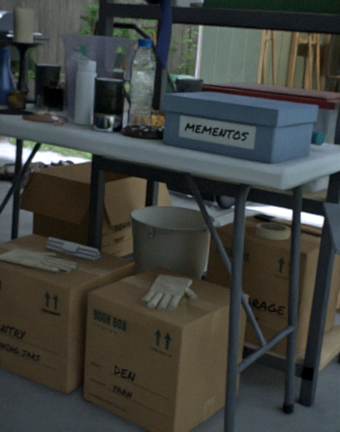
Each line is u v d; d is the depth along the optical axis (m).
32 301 1.899
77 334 1.885
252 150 1.402
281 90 1.955
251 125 1.394
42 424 1.747
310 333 1.888
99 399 1.845
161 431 1.729
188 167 1.455
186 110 1.471
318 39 7.495
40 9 11.236
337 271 2.118
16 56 6.458
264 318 1.984
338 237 1.182
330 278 1.852
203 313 1.725
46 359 1.911
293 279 1.796
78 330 1.885
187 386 1.709
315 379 1.922
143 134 1.577
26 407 1.818
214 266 2.053
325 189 1.953
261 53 5.684
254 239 1.971
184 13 1.927
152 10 1.981
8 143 5.741
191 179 1.722
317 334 1.877
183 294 1.823
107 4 2.061
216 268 2.050
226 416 1.565
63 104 2.130
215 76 5.233
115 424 1.773
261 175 1.366
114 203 2.480
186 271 2.235
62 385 1.898
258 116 1.377
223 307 1.773
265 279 1.961
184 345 1.656
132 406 1.776
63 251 2.092
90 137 1.585
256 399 1.952
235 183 1.938
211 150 1.457
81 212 2.417
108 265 2.021
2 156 5.169
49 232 2.600
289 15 1.765
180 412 1.709
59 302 1.848
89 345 1.835
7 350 1.985
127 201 2.543
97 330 1.808
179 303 1.777
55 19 11.102
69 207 2.449
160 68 2.380
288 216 4.054
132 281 1.906
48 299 1.866
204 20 1.897
